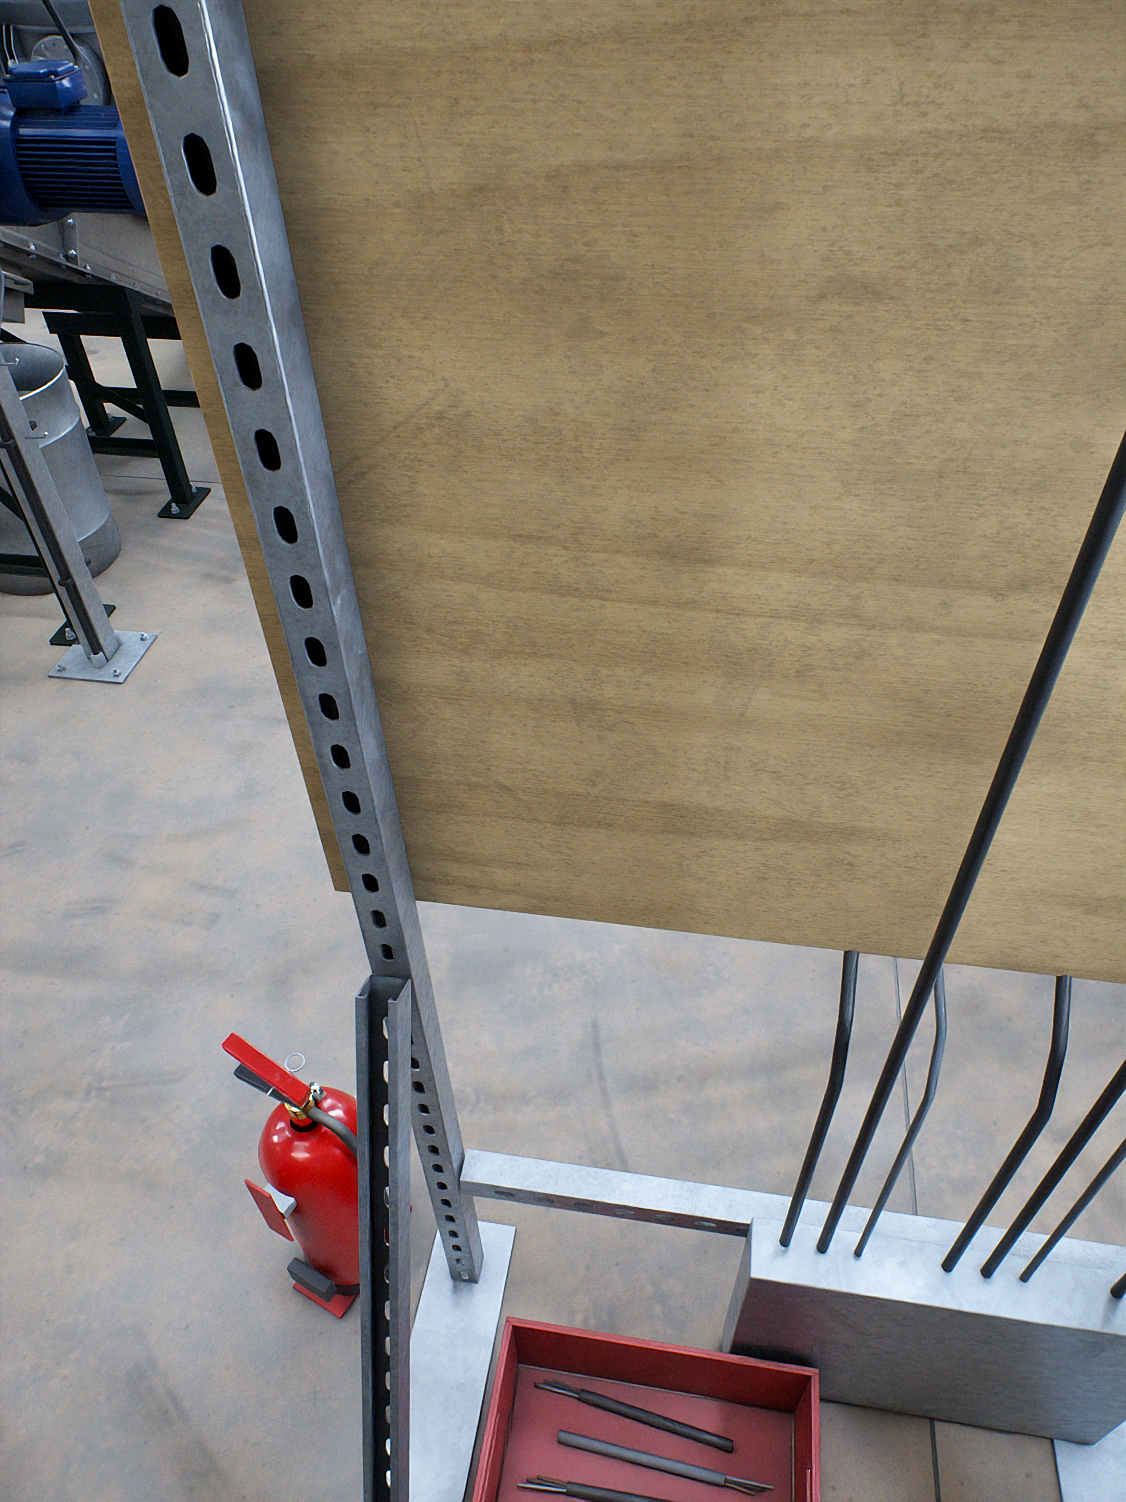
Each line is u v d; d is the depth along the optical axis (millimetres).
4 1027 1856
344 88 506
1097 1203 1596
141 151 541
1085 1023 1824
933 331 540
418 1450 1370
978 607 650
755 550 647
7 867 2130
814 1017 1842
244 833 2187
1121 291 513
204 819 2219
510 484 642
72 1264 1557
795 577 656
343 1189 1304
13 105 1965
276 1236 1582
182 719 2456
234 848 2157
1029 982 1887
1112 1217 1581
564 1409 1398
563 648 725
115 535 2958
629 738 775
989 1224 1576
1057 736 710
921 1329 1175
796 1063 1777
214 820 2216
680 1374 1360
